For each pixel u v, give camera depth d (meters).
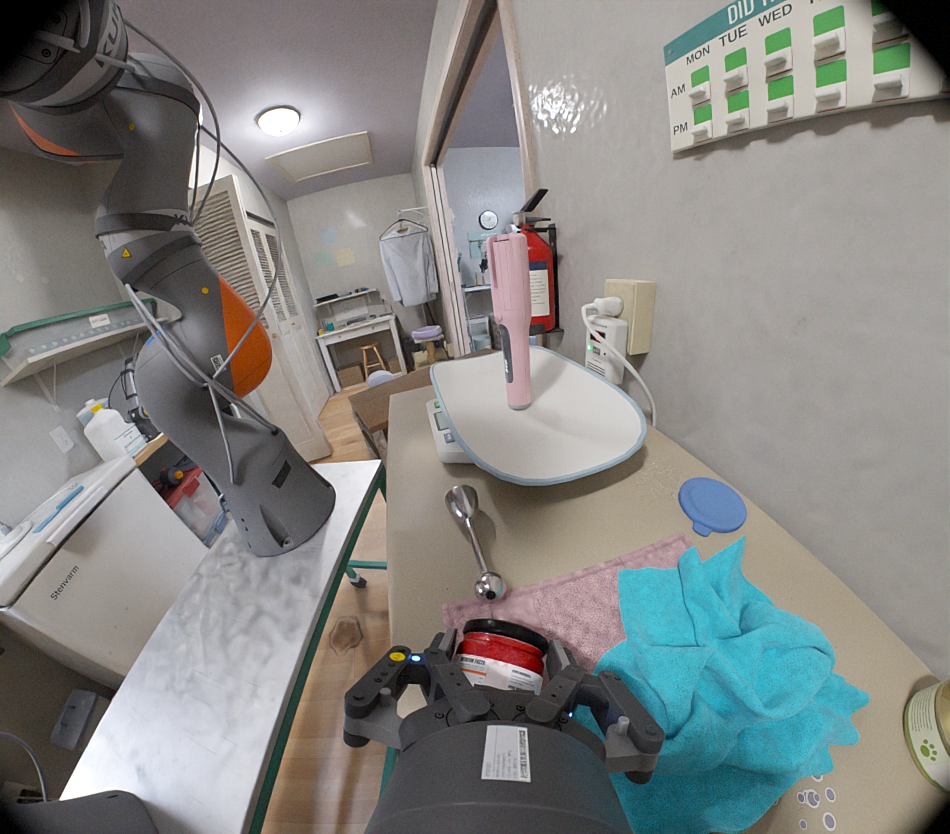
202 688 0.232
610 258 0.424
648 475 0.344
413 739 0.070
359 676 0.759
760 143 0.129
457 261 2.379
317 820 0.366
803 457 0.200
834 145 0.075
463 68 0.686
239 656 0.282
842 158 0.075
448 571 0.275
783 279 0.176
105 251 0.170
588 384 0.444
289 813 0.367
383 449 1.441
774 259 0.177
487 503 0.351
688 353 0.336
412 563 0.288
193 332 0.286
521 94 0.405
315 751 0.537
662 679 0.132
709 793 0.077
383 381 2.288
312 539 0.477
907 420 0.094
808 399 0.186
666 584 0.209
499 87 1.334
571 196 0.449
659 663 0.139
